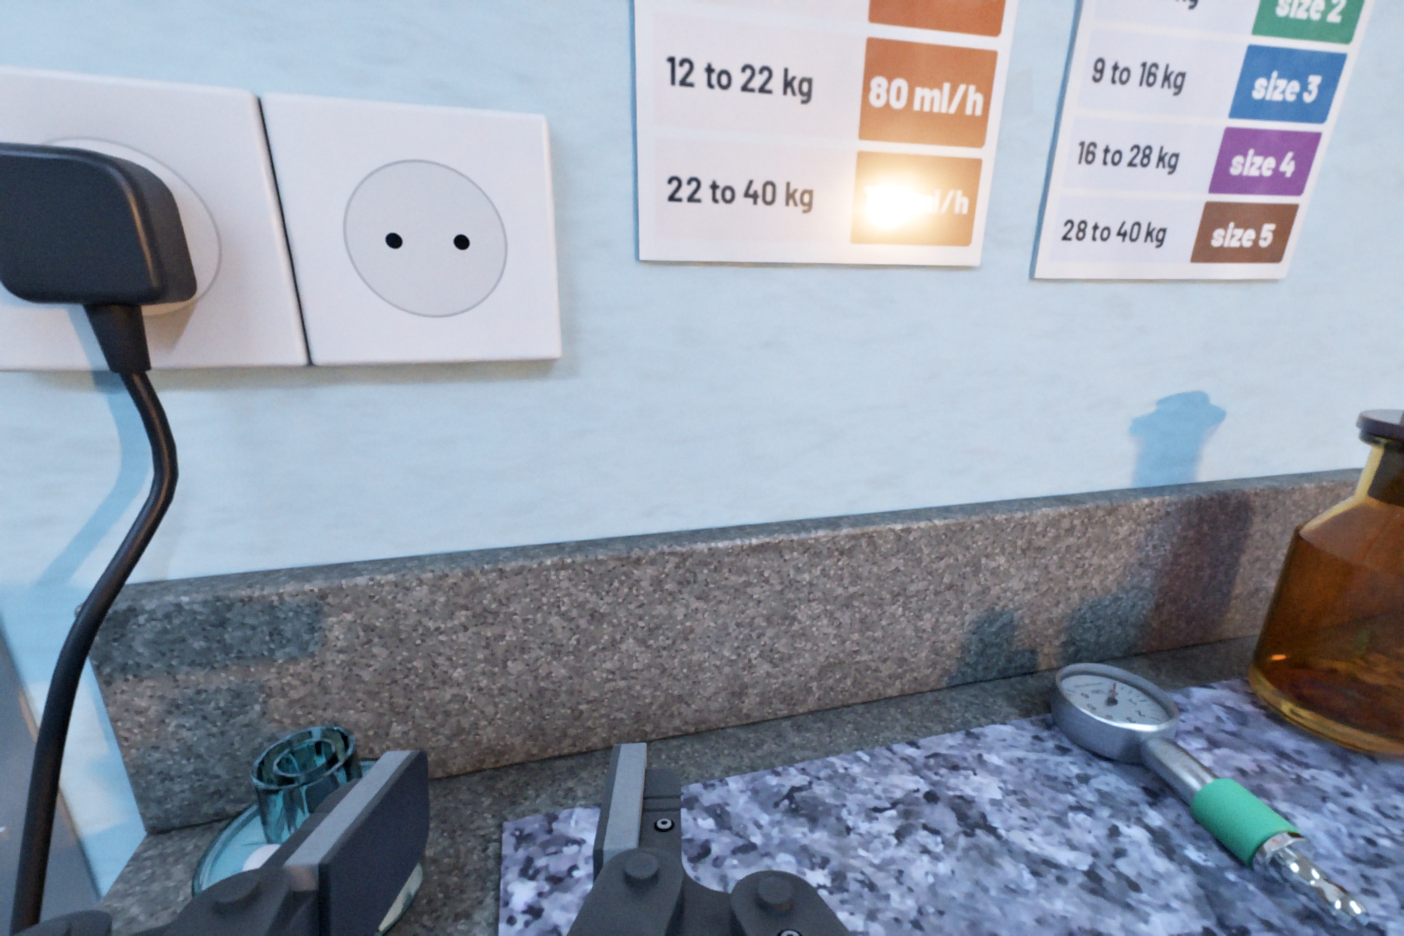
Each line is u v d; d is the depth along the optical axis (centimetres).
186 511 23.3
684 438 27.5
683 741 29.9
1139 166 28.9
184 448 22.7
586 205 23.6
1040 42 26.3
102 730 24.9
